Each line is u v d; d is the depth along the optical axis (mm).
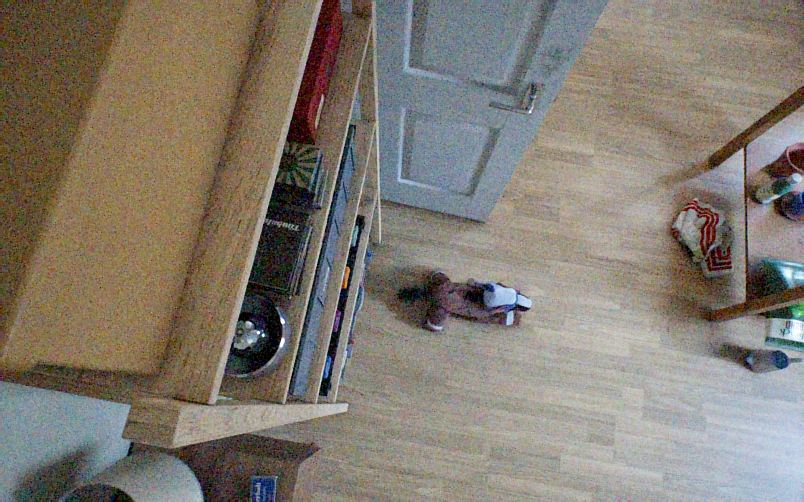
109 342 367
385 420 2165
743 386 2236
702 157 2543
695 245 2373
